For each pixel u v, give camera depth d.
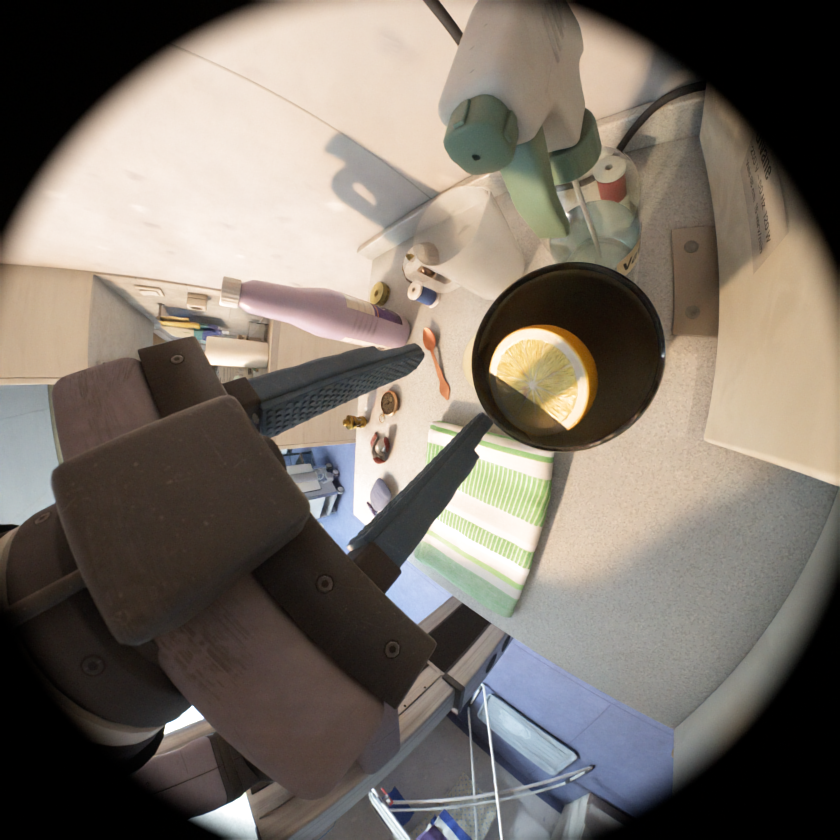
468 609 0.613
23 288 0.228
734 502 0.108
